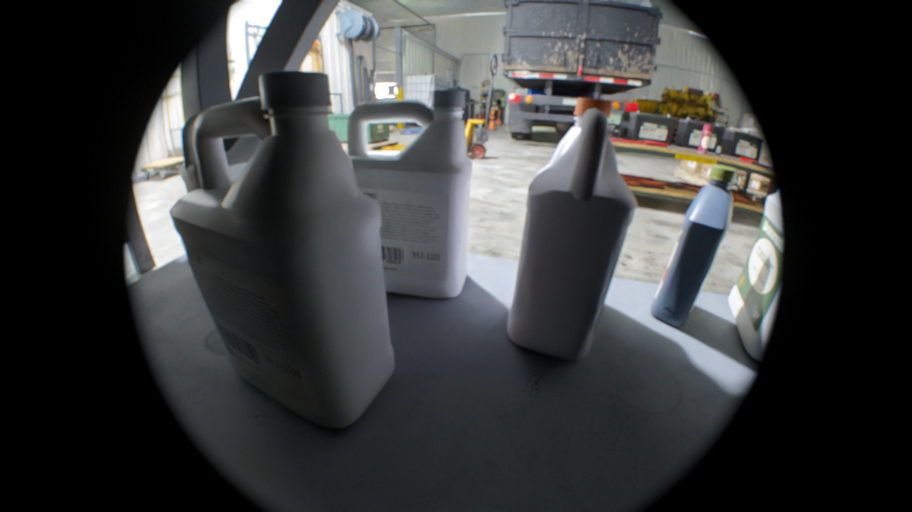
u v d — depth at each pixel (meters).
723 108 10.728
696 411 0.270
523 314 0.339
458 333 0.385
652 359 0.344
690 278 0.365
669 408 0.278
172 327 0.356
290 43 0.445
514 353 0.356
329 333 0.209
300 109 0.165
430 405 0.288
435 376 0.321
